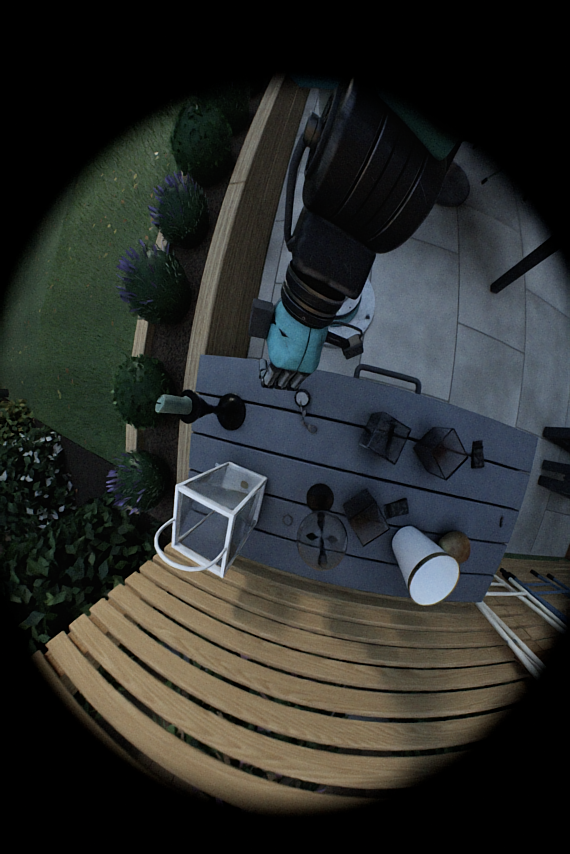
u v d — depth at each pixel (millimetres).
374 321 873
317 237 92
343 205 72
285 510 478
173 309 585
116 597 337
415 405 395
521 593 439
